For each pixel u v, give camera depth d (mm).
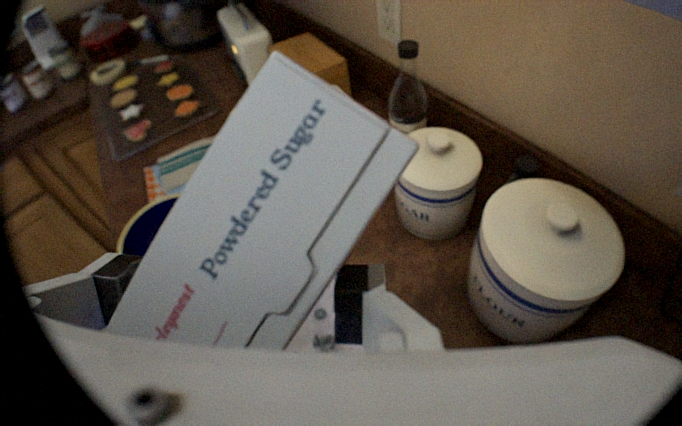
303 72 80
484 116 580
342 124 79
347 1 755
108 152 719
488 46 512
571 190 381
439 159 454
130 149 722
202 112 806
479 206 564
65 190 1019
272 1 1057
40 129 858
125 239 468
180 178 616
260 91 80
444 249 511
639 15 328
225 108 812
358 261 504
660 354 52
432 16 574
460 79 594
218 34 1068
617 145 419
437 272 485
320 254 78
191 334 78
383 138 79
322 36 889
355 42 813
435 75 641
